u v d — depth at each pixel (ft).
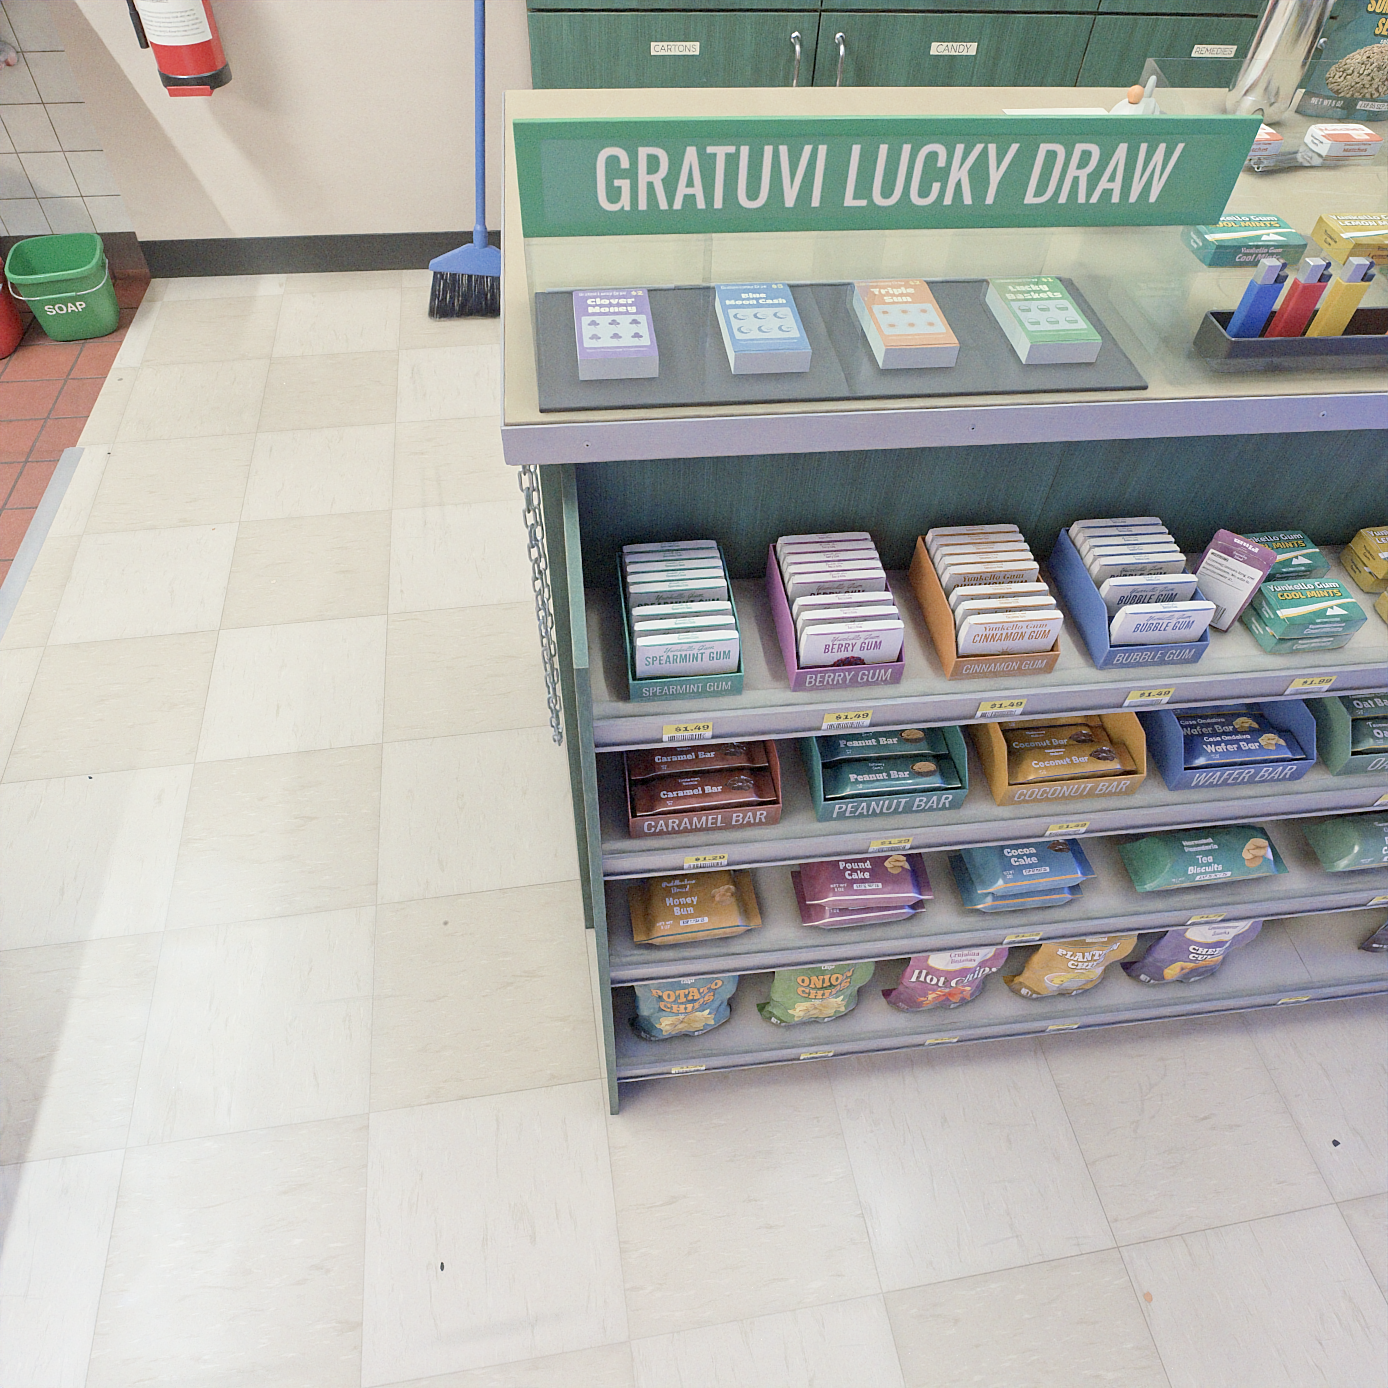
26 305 8.233
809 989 3.850
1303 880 3.804
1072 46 6.940
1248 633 3.014
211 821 5.113
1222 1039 4.551
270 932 4.733
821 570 2.825
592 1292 3.824
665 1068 4.010
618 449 2.453
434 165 8.161
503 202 3.127
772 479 2.805
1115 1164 4.187
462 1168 4.095
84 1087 4.243
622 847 3.103
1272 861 3.672
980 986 4.143
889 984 4.259
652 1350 3.709
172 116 7.640
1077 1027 4.274
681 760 3.154
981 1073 4.418
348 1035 4.431
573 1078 4.346
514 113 3.562
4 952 4.618
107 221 8.177
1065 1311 3.832
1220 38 7.003
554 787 5.321
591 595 3.021
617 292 2.632
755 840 3.136
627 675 2.793
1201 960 4.079
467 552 6.470
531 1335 3.726
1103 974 4.212
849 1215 4.030
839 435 2.500
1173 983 4.302
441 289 8.102
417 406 7.480
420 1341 3.700
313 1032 4.434
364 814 5.172
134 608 6.055
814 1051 4.065
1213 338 2.580
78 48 7.214
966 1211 4.053
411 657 5.876
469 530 6.608
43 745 5.380
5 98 7.398
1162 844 3.652
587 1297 3.813
